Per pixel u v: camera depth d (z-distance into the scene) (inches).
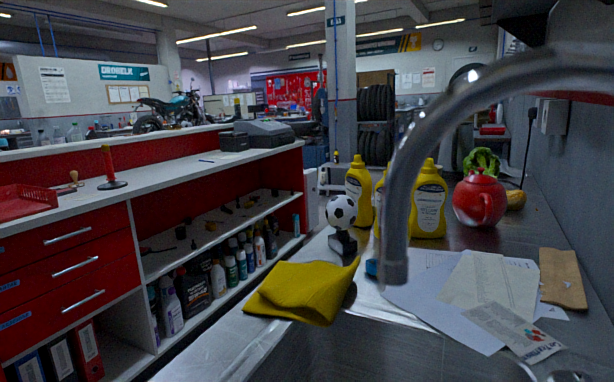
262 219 121.80
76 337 56.28
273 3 298.46
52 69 238.75
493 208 33.00
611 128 22.92
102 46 390.33
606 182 23.11
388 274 9.94
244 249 93.39
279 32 425.59
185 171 71.13
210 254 89.28
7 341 43.99
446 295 23.69
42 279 47.11
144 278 61.87
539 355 17.82
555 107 34.47
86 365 57.94
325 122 182.50
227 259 85.93
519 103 84.83
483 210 33.17
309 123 183.11
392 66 396.20
